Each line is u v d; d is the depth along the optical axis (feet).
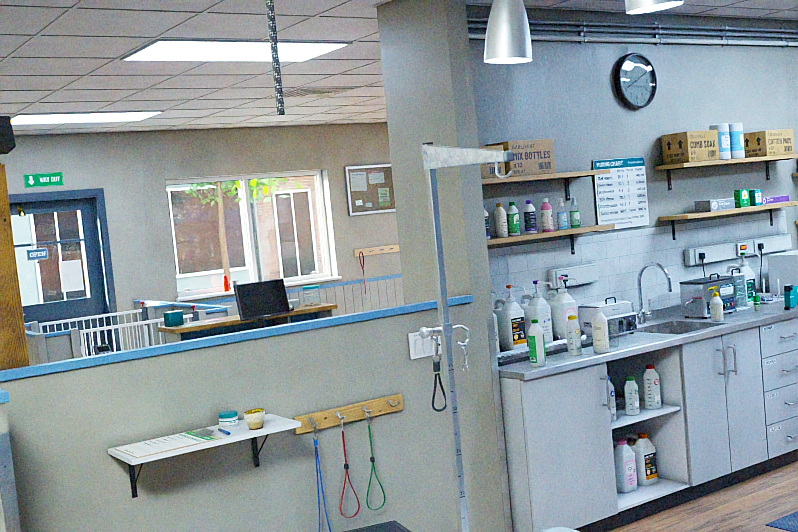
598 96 18.354
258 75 22.487
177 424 12.270
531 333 15.105
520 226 17.285
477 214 14.941
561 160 17.831
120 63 19.268
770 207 20.101
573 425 15.391
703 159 18.996
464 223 14.806
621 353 15.890
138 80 21.665
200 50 18.399
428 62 15.081
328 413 13.421
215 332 20.687
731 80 20.530
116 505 11.840
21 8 13.956
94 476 11.691
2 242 11.267
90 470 11.664
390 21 15.779
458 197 14.854
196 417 12.410
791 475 18.184
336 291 36.649
